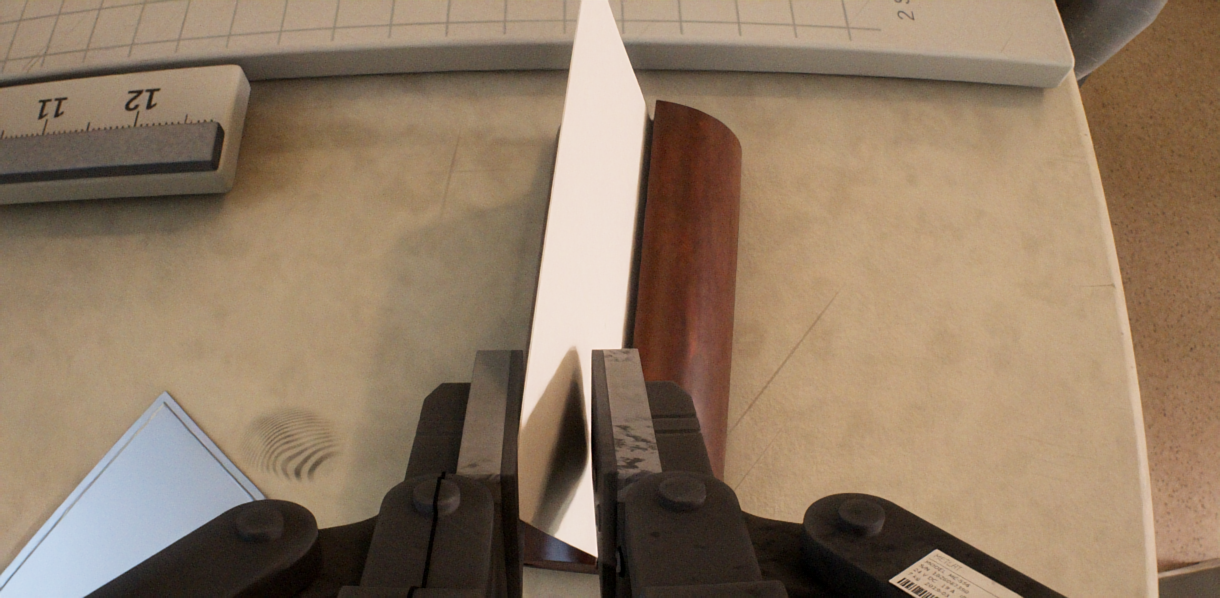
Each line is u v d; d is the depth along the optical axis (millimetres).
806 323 193
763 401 187
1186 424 962
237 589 82
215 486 174
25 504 170
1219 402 974
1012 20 208
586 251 147
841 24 203
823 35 202
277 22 197
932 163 209
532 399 121
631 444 112
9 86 194
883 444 184
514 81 212
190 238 194
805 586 93
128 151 178
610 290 161
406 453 179
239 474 175
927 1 208
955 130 213
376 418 182
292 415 181
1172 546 907
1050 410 188
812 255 199
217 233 195
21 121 186
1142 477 184
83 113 187
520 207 200
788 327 193
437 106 209
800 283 197
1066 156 213
